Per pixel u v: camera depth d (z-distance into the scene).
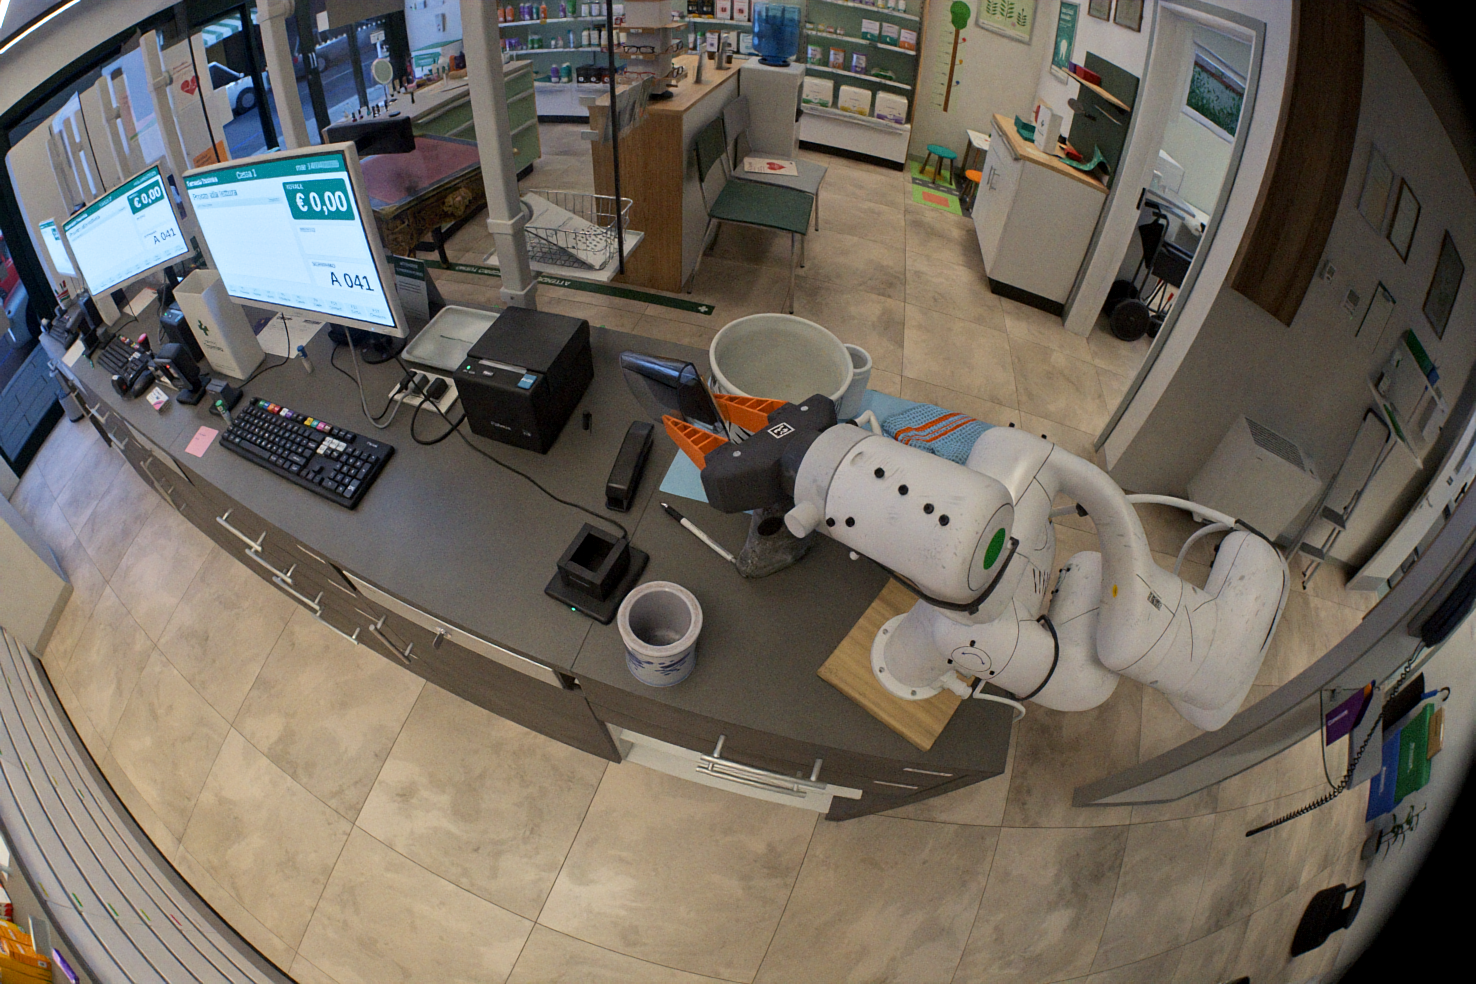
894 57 3.592
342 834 1.173
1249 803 0.822
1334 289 0.781
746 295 2.780
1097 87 1.976
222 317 0.959
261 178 0.642
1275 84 0.557
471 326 1.144
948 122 3.837
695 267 2.670
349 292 0.770
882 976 0.892
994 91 3.437
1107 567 0.323
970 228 3.423
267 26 0.666
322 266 0.746
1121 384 2.405
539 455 0.929
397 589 0.764
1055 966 0.739
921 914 1.017
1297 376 1.112
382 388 1.041
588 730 1.045
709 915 1.093
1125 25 1.526
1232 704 0.255
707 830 1.270
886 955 0.942
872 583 0.768
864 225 3.325
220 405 0.935
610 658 0.707
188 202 1.041
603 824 1.283
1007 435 0.339
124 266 1.056
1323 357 0.967
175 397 1.055
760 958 0.988
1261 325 1.128
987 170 2.985
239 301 0.916
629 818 1.297
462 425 0.974
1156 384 1.626
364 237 0.673
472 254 3.113
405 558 0.799
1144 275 2.547
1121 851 0.964
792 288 2.585
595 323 2.641
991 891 1.018
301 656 1.557
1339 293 0.767
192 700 1.368
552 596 0.752
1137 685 1.370
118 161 1.000
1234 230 1.038
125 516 1.872
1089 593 0.385
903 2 3.036
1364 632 0.266
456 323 1.153
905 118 3.672
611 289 2.820
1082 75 2.034
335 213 0.655
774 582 0.776
